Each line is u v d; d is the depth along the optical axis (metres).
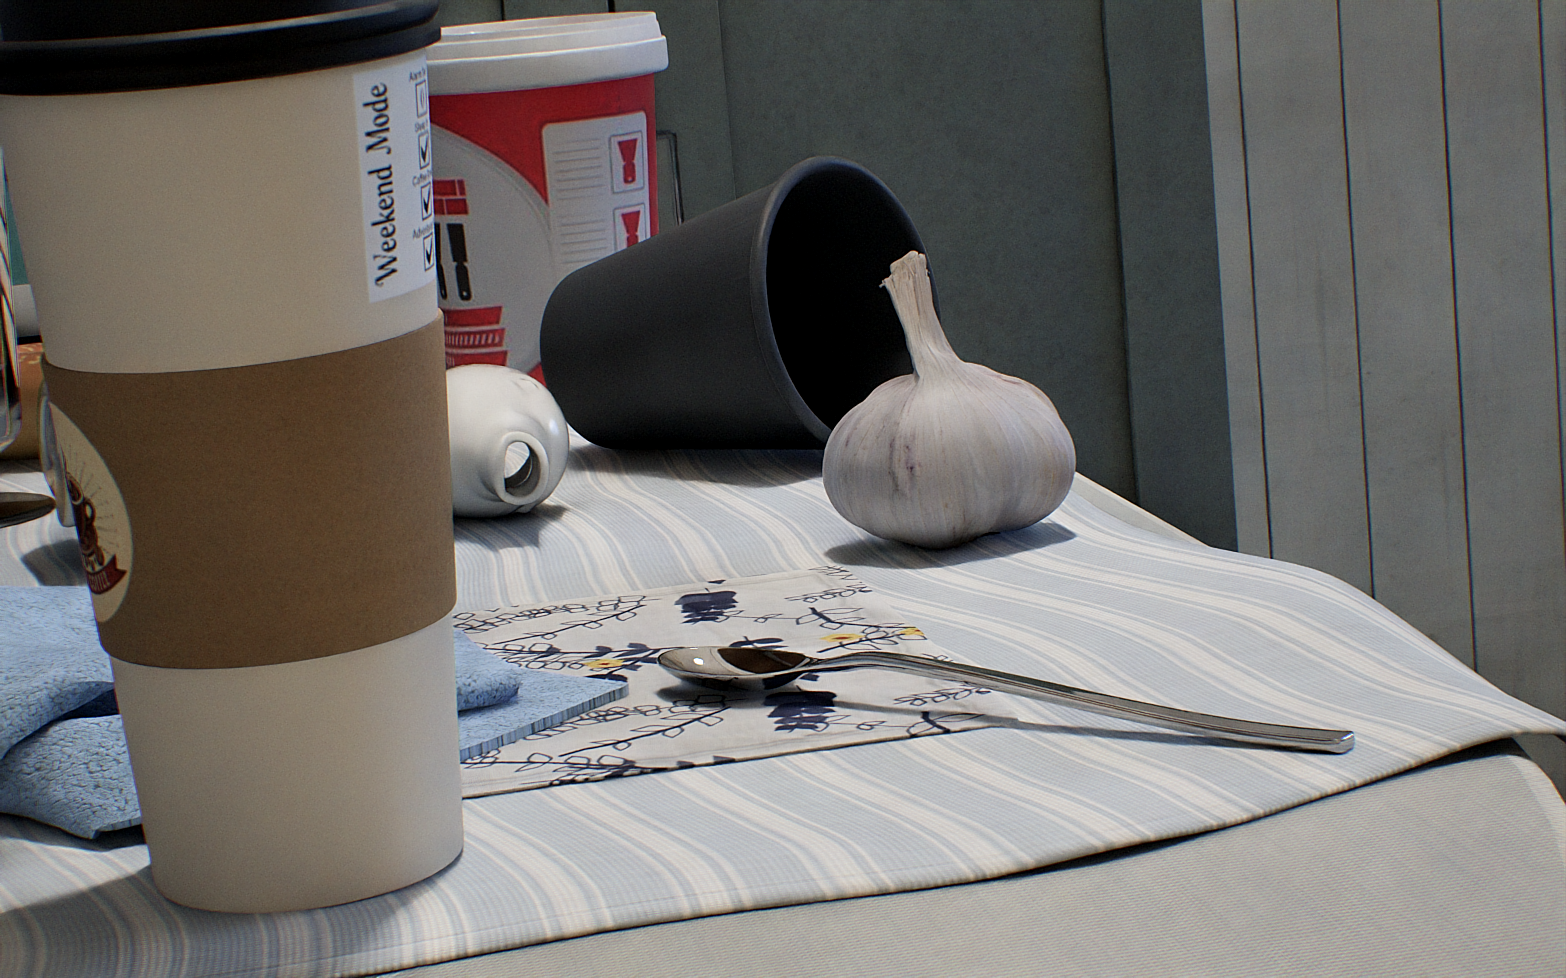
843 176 1.032
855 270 1.064
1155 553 0.857
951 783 0.669
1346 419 3.055
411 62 0.608
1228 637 0.764
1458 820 0.618
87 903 0.640
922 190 2.394
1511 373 3.079
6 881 0.660
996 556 0.873
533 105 1.135
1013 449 0.870
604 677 0.776
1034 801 0.650
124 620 0.616
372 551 0.611
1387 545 3.082
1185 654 0.754
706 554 0.909
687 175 2.352
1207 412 2.452
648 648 0.802
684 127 2.346
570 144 1.140
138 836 0.683
